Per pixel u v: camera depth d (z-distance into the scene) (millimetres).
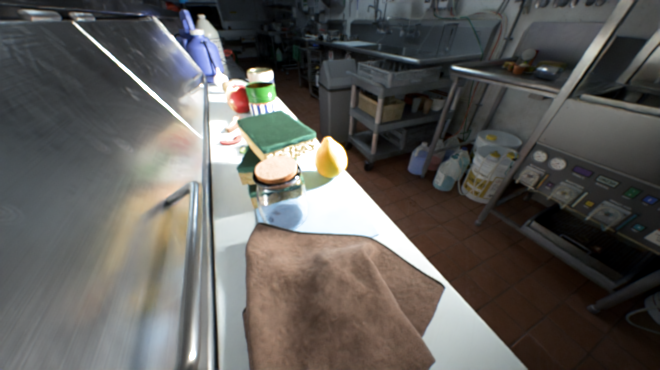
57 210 149
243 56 7189
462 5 1883
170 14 1333
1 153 141
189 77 743
